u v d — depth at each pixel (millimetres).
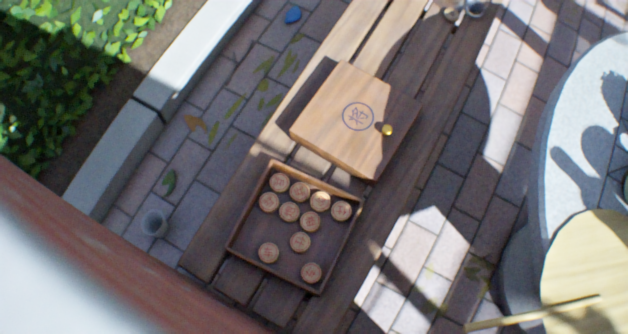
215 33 1492
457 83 1055
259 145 999
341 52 1079
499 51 1599
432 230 1378
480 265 1341
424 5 1136
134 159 1393
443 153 1461
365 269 912
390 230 940
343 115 977
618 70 743
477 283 1323
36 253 98
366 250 925
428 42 1093
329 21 1629
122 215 1384
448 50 1086
